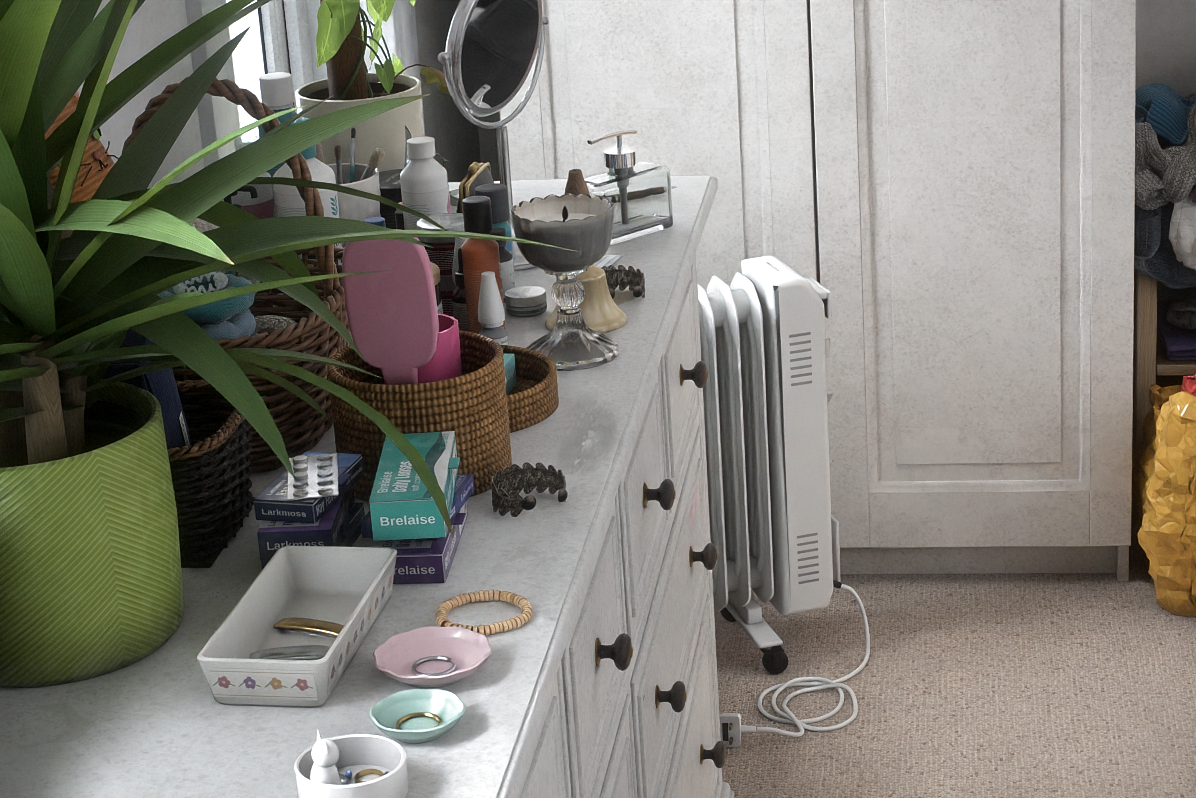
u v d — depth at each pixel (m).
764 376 3.752
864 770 3.565
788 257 3.979
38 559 1.736
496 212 2.618
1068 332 3.968
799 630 4.020
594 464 2.126
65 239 1.810
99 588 1.761
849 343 4.015
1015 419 4.028
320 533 1.906
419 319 2.005
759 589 3.935
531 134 3.965
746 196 3.962
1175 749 3.563
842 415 4.059
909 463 4.079
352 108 1.766
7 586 1.741
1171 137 4.138
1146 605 4.025
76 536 1.741
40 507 1.726
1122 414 3.994
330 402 2.224
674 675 2.750
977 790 3.488
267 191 2.620
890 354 4.021
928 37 3.832
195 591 1.923
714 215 3.977
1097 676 3.797
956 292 3.968
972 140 3.879
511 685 1.734
